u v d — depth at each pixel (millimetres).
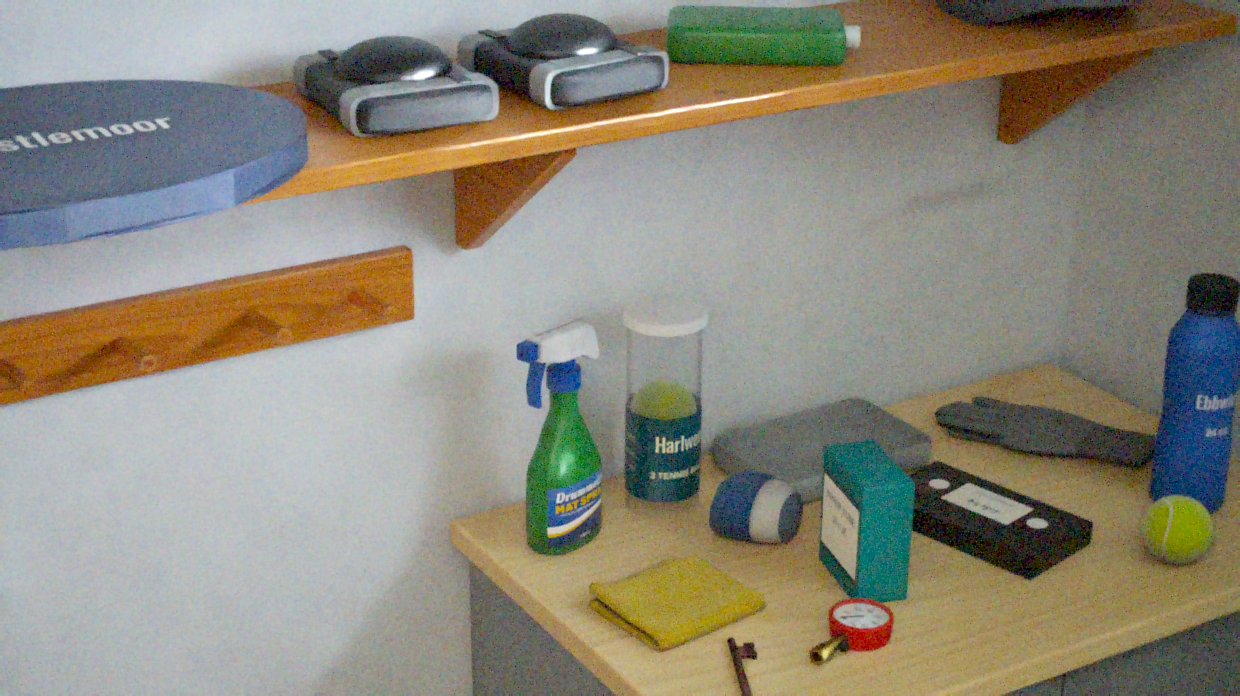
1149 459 2150
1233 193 2129
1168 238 2222
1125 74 2230
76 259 1735
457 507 2032
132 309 1757
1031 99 2176
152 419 1824
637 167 2004
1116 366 2333
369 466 1961
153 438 1831
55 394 1767
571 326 1891
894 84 1822
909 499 1834
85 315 1736
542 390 2037
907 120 2164
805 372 2212
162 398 1822
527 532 1952
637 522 2011
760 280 2134
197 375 1832
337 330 1869
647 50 1750
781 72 1815
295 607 1973
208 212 1454
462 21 1848
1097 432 2161
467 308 1957
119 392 1798
